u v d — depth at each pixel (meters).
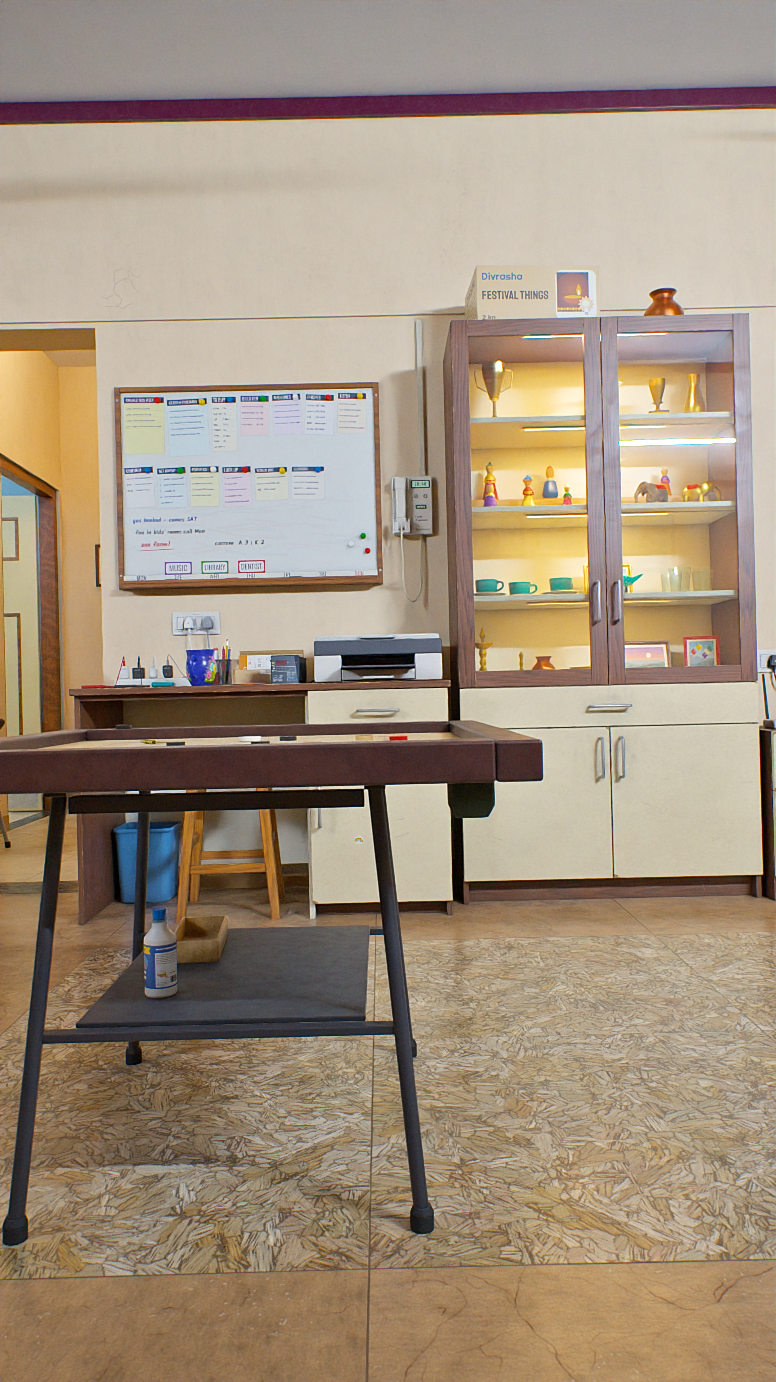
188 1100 1.735
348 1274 1.206
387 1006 2.228
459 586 3.253
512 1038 2.005
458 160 3.649
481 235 3.648
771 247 3.652
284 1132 1.599
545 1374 1.023
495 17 3.225
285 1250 1.261
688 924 2.931
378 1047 1.972
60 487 6.467
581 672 3.253
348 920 3.082
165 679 3.520
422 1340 1.081
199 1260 1.243
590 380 3.259
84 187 3.643
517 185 3.650
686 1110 1.648
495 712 3.251
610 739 3.254
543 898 3.314
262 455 3.641
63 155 3.643
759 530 3.659
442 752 1.192
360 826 3.098
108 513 3.650
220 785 1.191
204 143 3.646
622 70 3.517
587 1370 1.028
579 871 3.250
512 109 3.626
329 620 3.651
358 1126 1.615
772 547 3.659
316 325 3.657
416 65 3.460
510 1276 1.194
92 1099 1.751
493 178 3.649
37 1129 1.634
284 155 3.647
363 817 3.098
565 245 3.649
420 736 1.831
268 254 3.644
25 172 3.642
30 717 6.337
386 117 3.646
